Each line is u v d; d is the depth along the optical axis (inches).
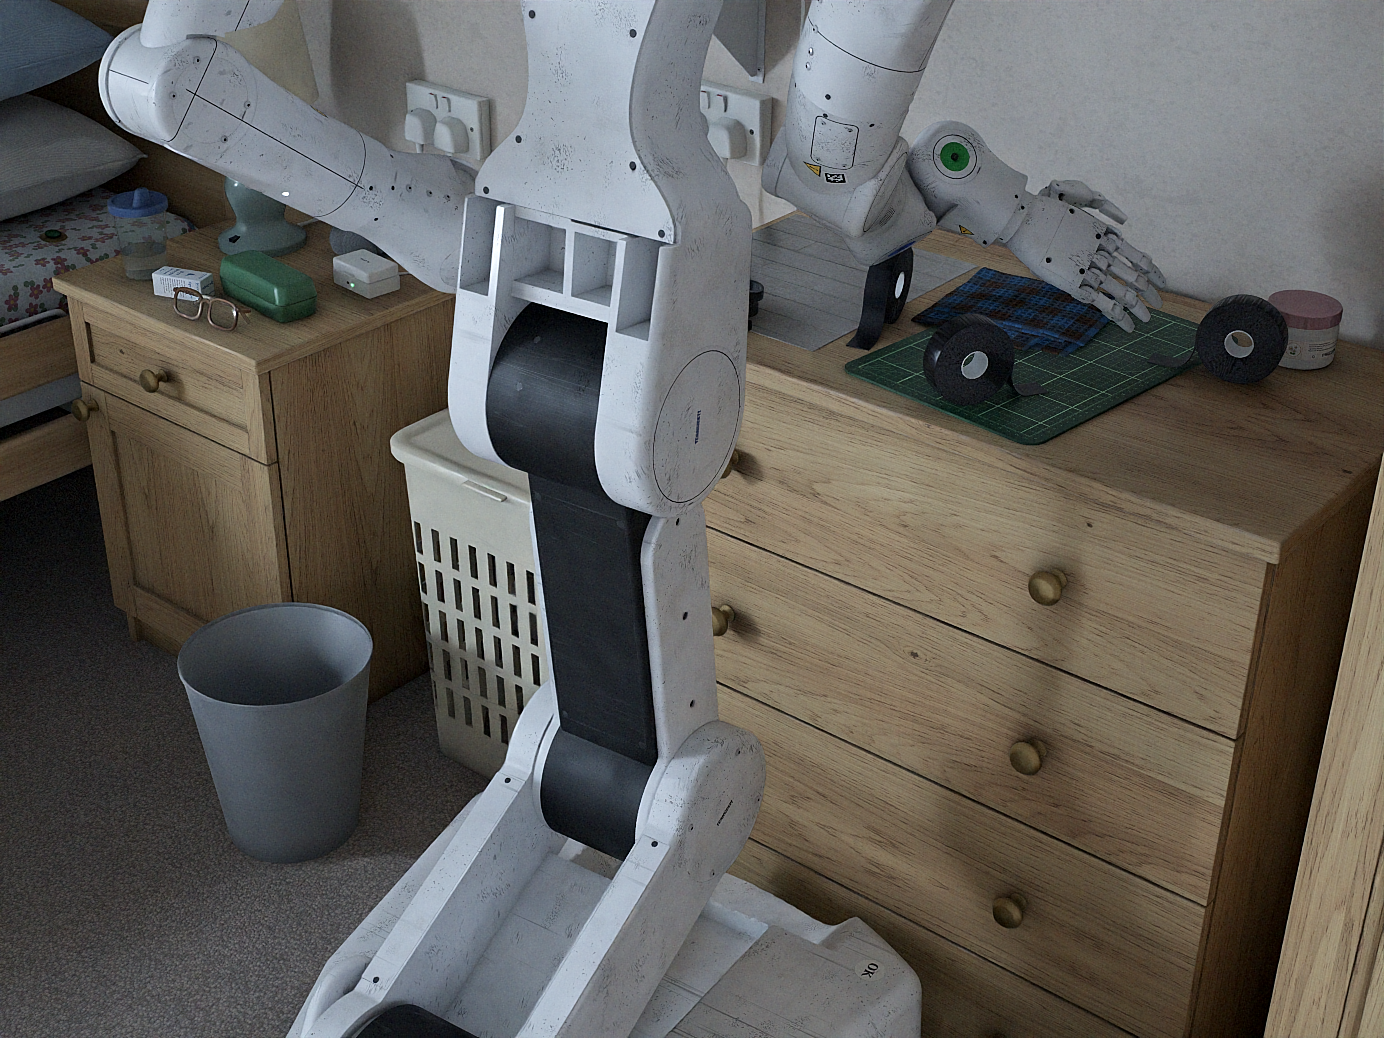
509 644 101.68
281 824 99.70
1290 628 68.91
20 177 115.97
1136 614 69.00
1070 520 69.35
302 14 114.08
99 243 116.57
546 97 57.79
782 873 86.72
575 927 71.04
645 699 66.71
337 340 102.40
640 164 56.61
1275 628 67.54
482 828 69.70
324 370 103.01
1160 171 82.04
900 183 66.30
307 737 96.82
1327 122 76.58
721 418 61.82
